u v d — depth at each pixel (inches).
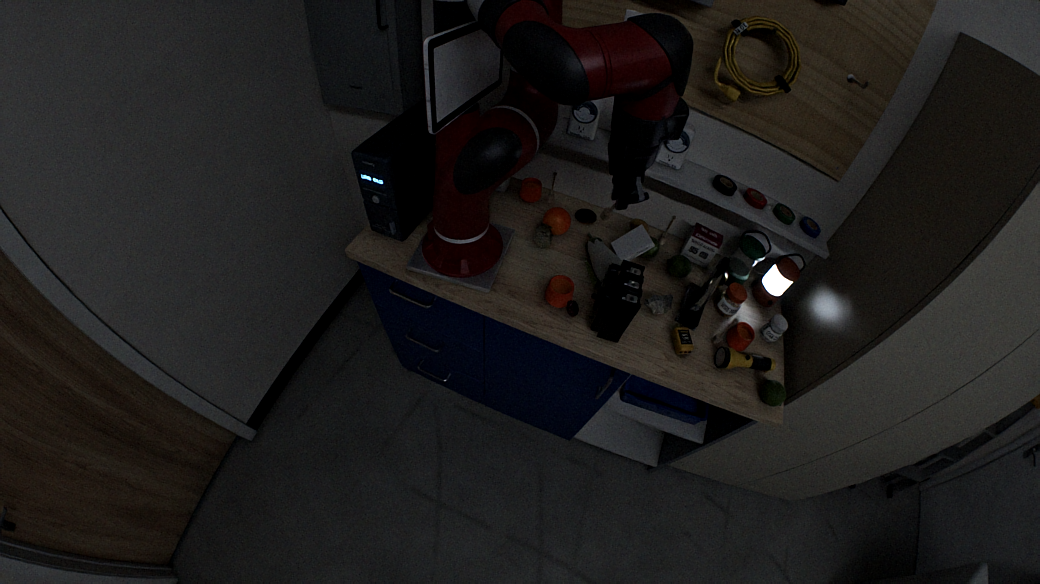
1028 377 10.04
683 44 12.26
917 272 16.90
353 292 74.44
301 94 40.89
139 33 15.47
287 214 48.55
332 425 57.84
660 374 30.81
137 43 15.89
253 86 32.85
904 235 19.03
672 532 51.41
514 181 44.71
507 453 58.69
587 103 30.07
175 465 38.11
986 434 27.53
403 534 48.75
